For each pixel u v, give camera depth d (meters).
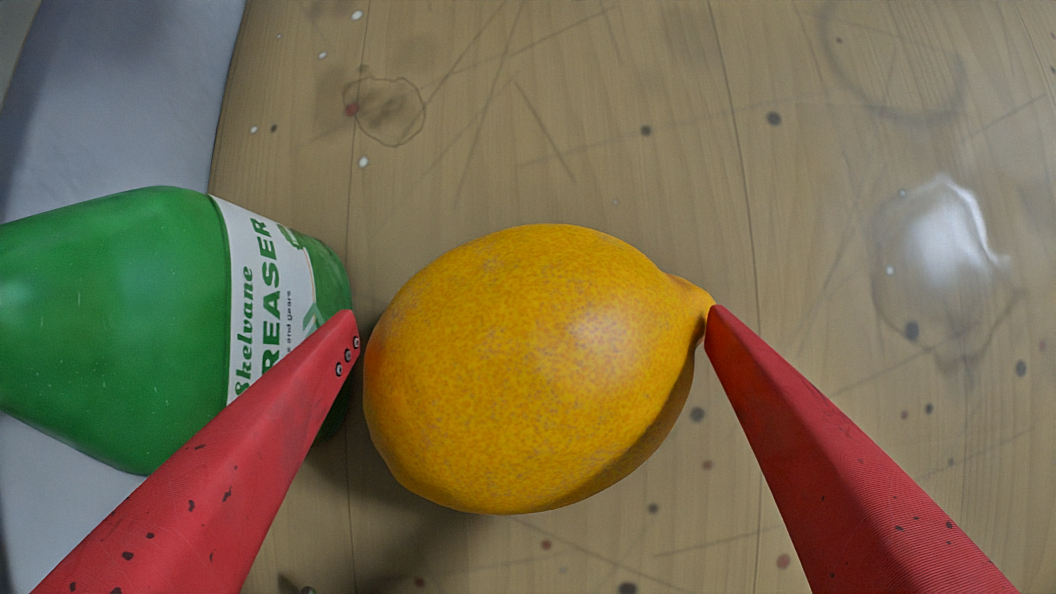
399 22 0.201
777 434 0.078
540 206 0.177
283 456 0.084
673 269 0.165
